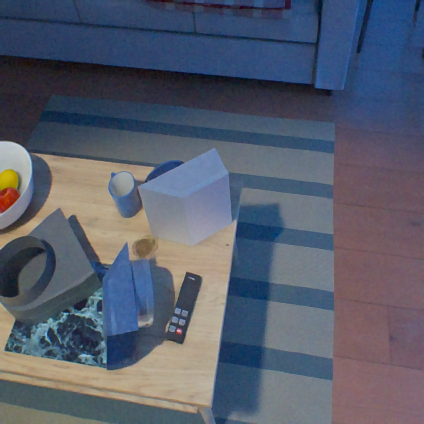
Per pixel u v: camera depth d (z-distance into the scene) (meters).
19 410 1.464
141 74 2.310
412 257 1.726
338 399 1.463
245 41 2.012
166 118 2.135
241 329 1.588
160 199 1.137
